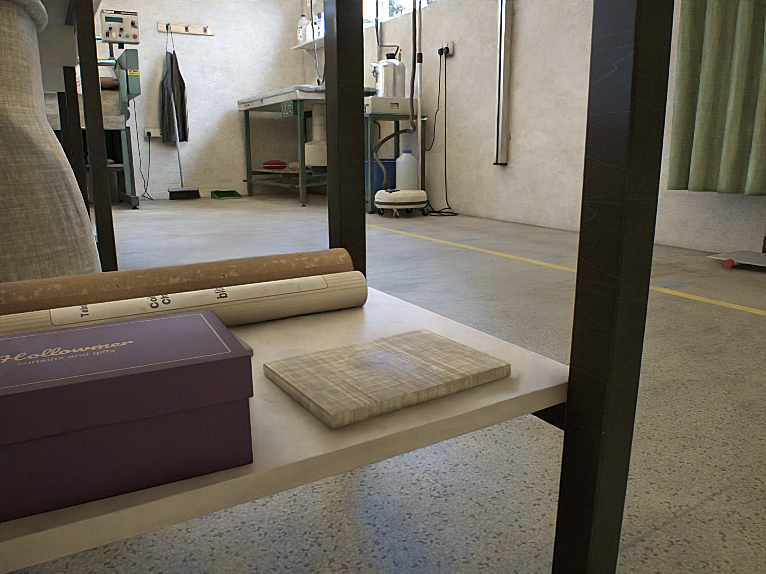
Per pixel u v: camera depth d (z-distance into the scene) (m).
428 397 0.429
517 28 3.246
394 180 4.059
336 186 0.772
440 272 2.045
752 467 0.771
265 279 0.669
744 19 1.988
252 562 0.601
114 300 0.586
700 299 1.659
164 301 0.567
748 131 2.098
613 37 0.385
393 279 1.937
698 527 0.649
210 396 0.321
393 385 0.431
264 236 2.921
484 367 0.465
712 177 2.233
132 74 4.245
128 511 0.300
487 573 0.584
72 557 0.603
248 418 0.337
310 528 0.658
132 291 0.596
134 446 0.309
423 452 0.826
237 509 0.693
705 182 2.230
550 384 0.460
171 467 0.321
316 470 0.356
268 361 0.513
